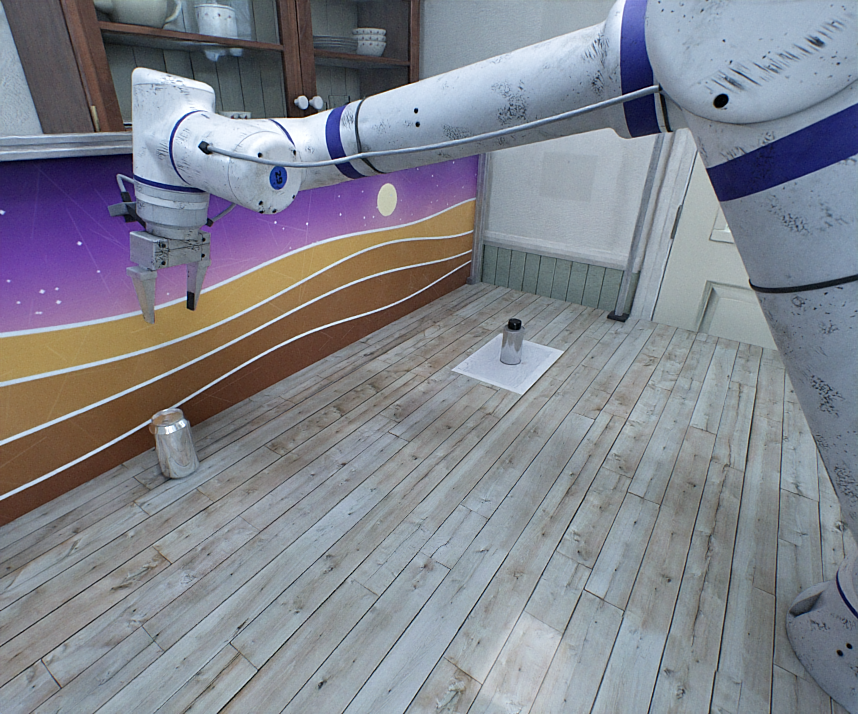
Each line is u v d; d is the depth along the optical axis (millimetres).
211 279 990
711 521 845
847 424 345
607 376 1293
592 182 1684
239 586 711
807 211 301
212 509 844
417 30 1664
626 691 596
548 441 1037
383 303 1509
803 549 796
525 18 1610
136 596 693
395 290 1542
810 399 366
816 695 597
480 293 1840
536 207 1832
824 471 970
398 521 829
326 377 1256
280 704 574
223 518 826
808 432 1087
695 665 625
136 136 634
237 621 664
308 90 1370
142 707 567
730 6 270
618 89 448
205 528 806
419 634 653
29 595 691
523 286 1991
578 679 607
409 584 721
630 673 615
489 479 927
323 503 862
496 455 991
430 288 1717
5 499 793
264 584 715
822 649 605
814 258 310
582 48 466
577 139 1659
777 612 694
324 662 618
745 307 1564
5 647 625
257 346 1141
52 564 737
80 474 883
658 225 1602
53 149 692
